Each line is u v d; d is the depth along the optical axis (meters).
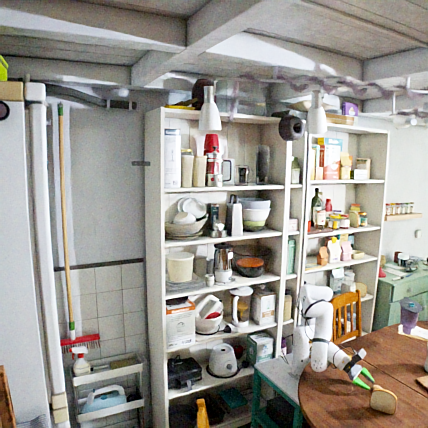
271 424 2.086
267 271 2.389
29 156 1.040
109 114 1.919
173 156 1.844
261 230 2.279
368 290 2.808
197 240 1.978
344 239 2.774
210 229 2.089
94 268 2.004
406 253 3.405
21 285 1.074
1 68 1.041
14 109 0.991
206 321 2.110
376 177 2.677
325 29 1.213
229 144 2.262
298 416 1.809
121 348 2.152
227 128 2.239
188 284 2.054
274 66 1.387
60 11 0.981
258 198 2.338
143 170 2.059
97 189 1.953
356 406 1.474
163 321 1.929
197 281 2.035
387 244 3.229
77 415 1.927
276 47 1.345
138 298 2.156
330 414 1.429
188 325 2.025
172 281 2.037
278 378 2.022
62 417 1.196
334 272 2.794
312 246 2.732
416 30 1.153
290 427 1.965
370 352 1.920
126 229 2.066
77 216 1.924
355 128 2.382
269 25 1.210
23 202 1.043
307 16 1.105
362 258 2.683
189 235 1.940
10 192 1.021
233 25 0.953
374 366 1.782
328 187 2.718
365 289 2.722
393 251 3.292
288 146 2.140
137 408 2.238
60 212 1.878
